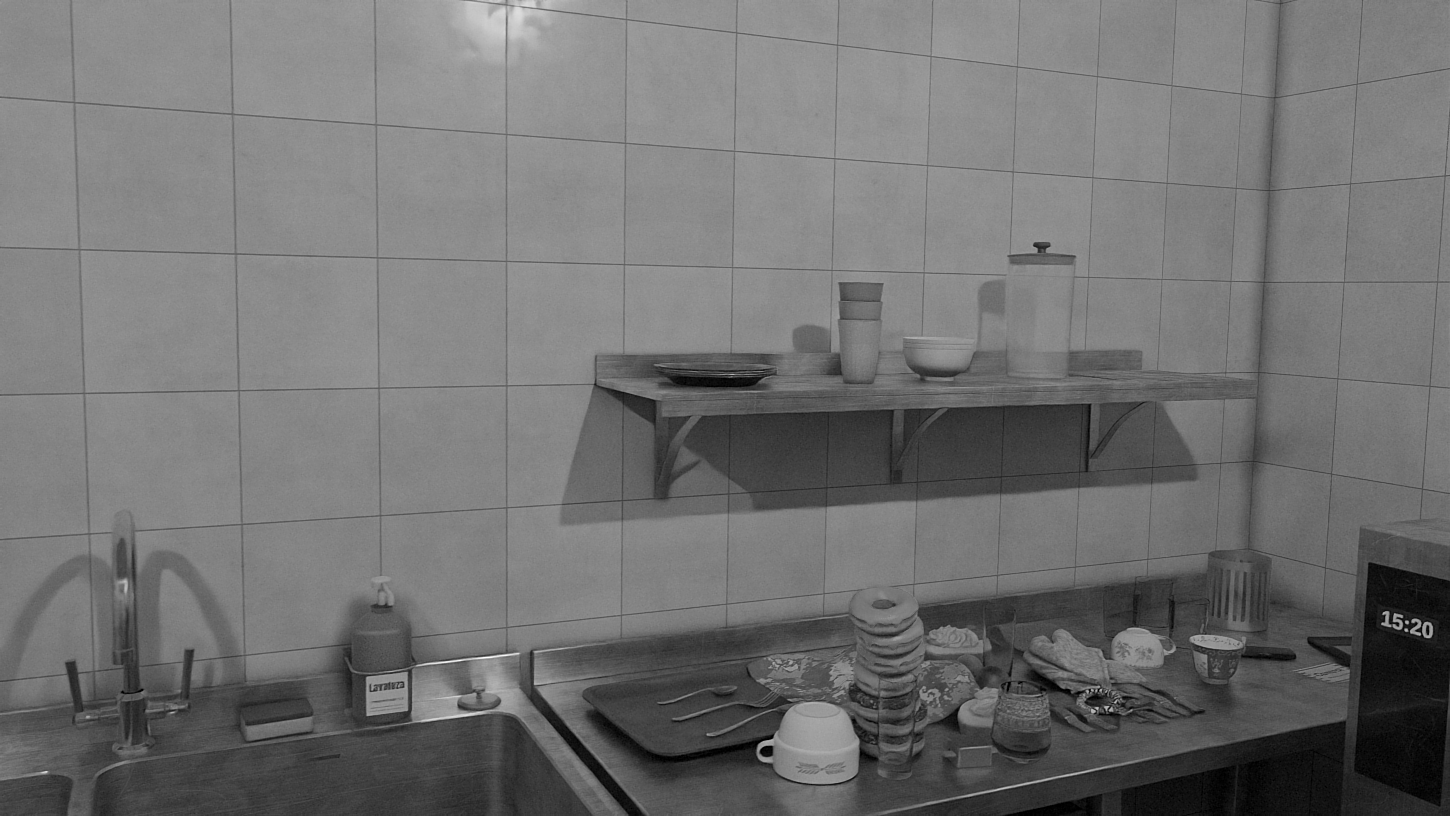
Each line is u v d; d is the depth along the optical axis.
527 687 1.972
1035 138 2.313
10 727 1.639
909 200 2.203
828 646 2.198
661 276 2.006
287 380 1.767
